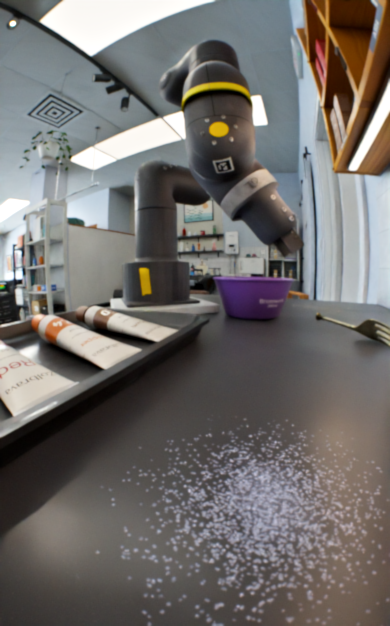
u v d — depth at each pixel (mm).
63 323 188
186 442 86
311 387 125
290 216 220
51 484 56
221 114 165
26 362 119
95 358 150
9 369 106
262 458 74
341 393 114
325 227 1338
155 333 215
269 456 75
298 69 938
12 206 4245
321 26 213
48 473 60
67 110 1638
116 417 102
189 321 254
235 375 150
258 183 217
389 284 419
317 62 323
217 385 136
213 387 134
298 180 3476
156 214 363
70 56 916
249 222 252
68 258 3467
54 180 3005
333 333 242
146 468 70
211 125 169
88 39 783
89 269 3938
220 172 201
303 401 111
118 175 3731
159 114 2009
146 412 107
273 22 670
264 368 159
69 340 168
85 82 1291
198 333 232
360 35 126
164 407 113
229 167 193
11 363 112
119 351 164
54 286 2673
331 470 61
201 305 372
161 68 1264
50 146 1233
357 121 235
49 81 1134
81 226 3612
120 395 123
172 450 81
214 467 71
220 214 4218
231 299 323
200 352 196
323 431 84
